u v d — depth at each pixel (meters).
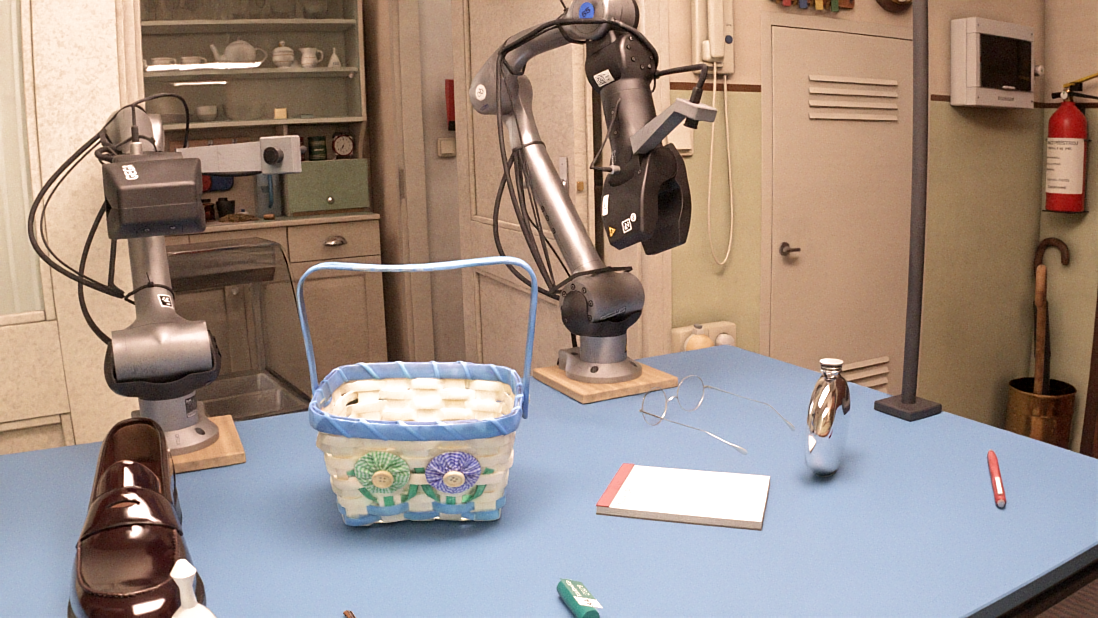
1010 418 2.197
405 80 3.416
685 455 0.880
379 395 0.809
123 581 0.535
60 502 0.771
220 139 3.567
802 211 1.825
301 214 3.575
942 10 1.946
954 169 2.045
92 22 1.086
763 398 1.067
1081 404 2.188
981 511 0.703
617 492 0.769
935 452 0.850
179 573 0.467
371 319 3.602
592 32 1.038
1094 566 0.657
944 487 0.760
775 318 1.837
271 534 0.712
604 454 0.892
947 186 2.041
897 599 0.572
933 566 0.615
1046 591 0.628
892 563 0.625
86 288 1.139
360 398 0.803
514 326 2.287
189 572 0.470
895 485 0.773
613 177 1.032
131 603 0.511
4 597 0.584
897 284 2.003
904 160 1.951
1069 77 2.108
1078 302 2.171
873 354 2.002
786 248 1.792
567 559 0.662
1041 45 2.155
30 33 1.049
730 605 0.582
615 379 1.110
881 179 1.923
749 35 1.692
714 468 0.841
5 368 1.094
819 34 1.773
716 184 1.712
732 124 1.707
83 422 1.161
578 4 1.045
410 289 3.581
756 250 1.786
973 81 1.929
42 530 0.707
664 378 1.125
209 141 3.545
